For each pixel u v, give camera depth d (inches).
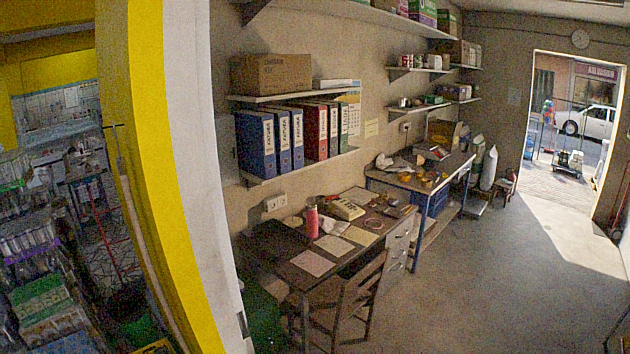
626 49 81.43
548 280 81.78
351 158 94.17
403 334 72.59
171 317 32.52
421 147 112.91
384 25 90.04
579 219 117.39
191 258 27.00
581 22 94.96
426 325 74.63
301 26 66.71
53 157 162.65
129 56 18.49
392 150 112.62
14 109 151.51
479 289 85.49
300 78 56.93
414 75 112.86
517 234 113.62
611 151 100.74
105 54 29.79
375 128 100.12
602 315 58.93
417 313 79.73
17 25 70.84
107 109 35.49
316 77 74.71
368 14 70.46
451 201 132.74
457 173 109.33
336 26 74.99
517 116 139.11
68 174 105.27
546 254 96.23
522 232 114.55
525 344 59.55
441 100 118.43
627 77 84.95
